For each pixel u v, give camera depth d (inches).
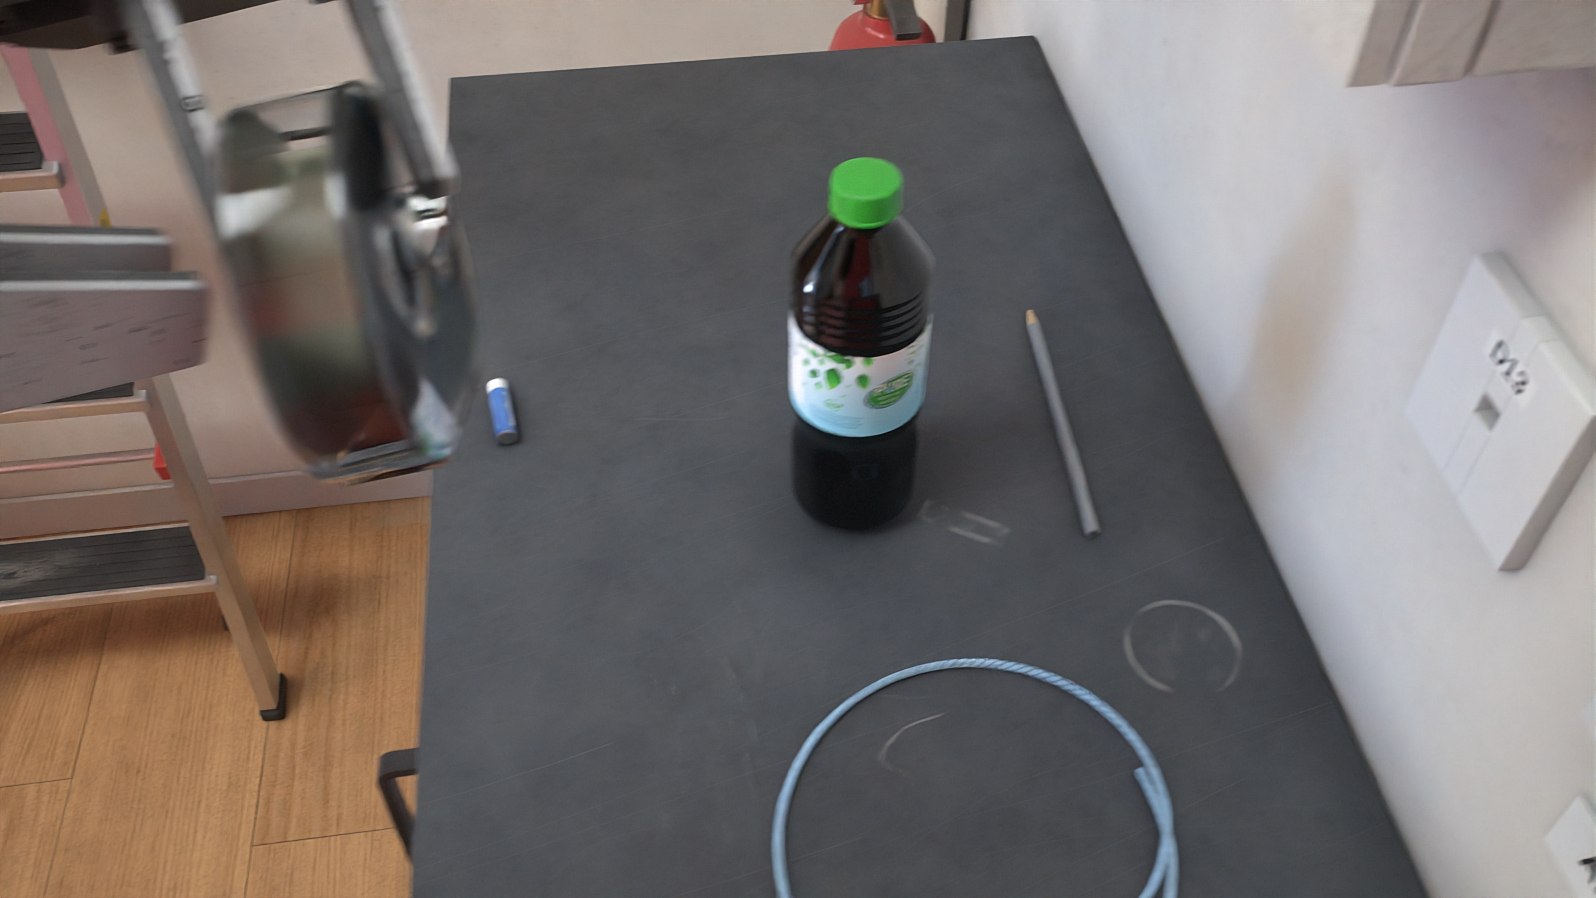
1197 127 30.30
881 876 23.88
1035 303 33.50
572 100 38.99
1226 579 28.07
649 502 29.35
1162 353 32.37
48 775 64.94
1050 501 29.40
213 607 71.17
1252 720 25.93
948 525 28.96
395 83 12.92
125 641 69.81
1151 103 32.83
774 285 33.90
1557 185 18.75
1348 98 23.88
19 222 60.66
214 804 63.95
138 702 67.49
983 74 39.90
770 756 25.39
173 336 12.35
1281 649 26.97
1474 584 21.58
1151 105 32.84
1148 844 24.29
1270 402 28.02
